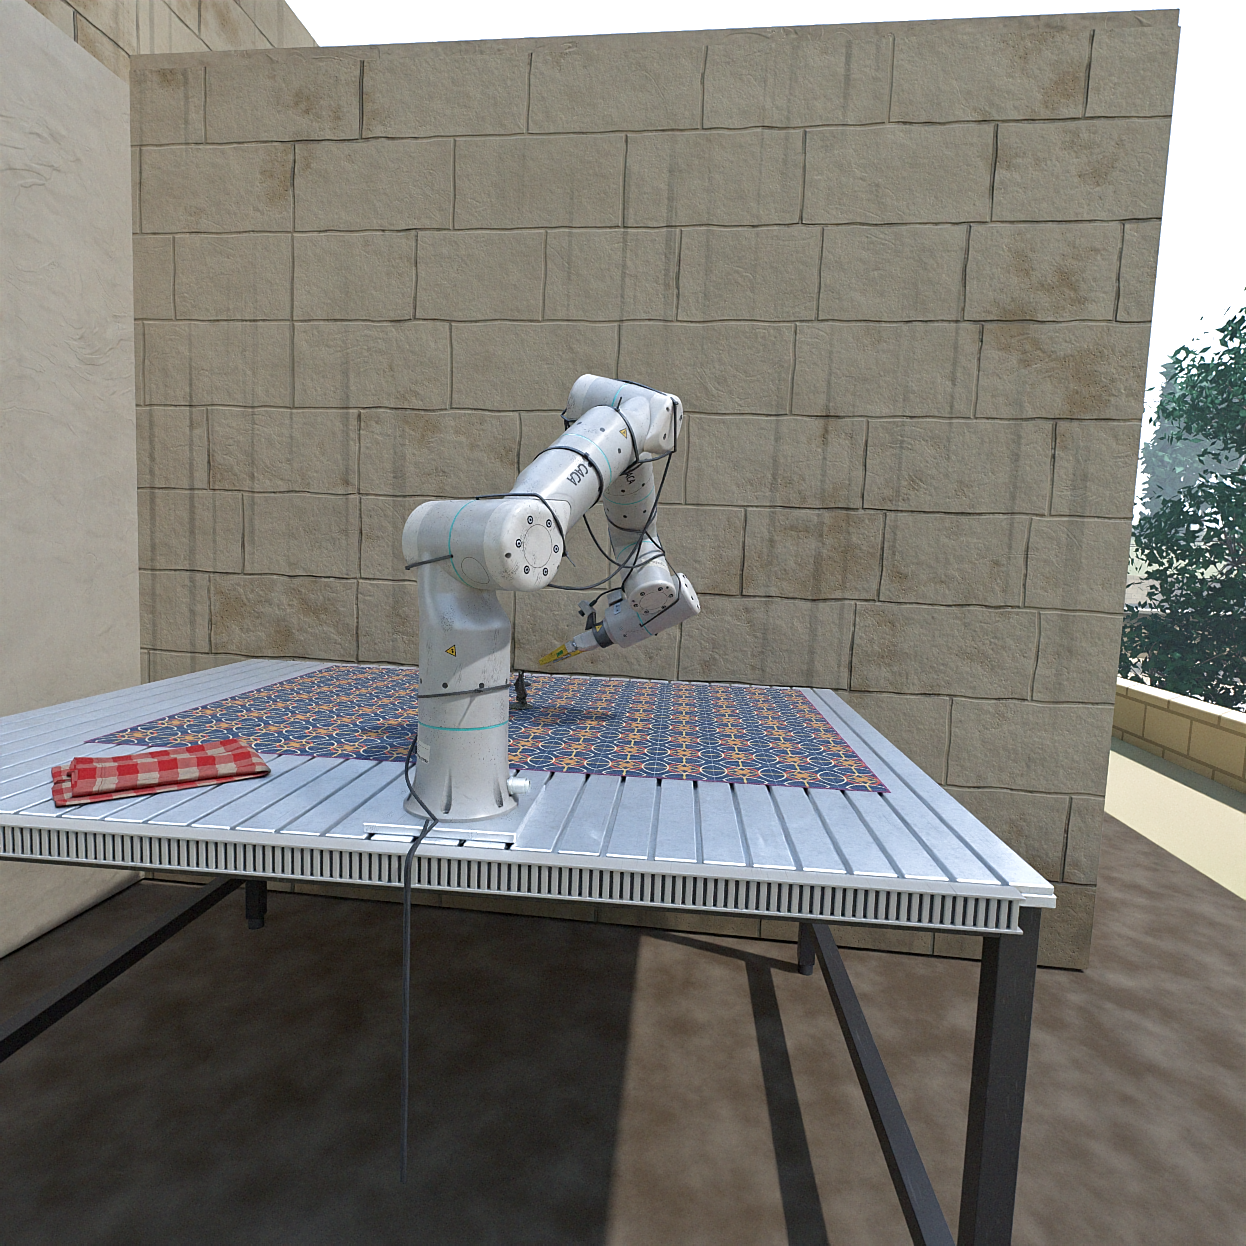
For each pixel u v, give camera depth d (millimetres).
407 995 860
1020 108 2060
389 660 2420
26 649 2103
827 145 2129
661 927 2383
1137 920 2592
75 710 1521
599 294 2241
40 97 2063
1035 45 2043
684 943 2317
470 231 2273
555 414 2288
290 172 2325
